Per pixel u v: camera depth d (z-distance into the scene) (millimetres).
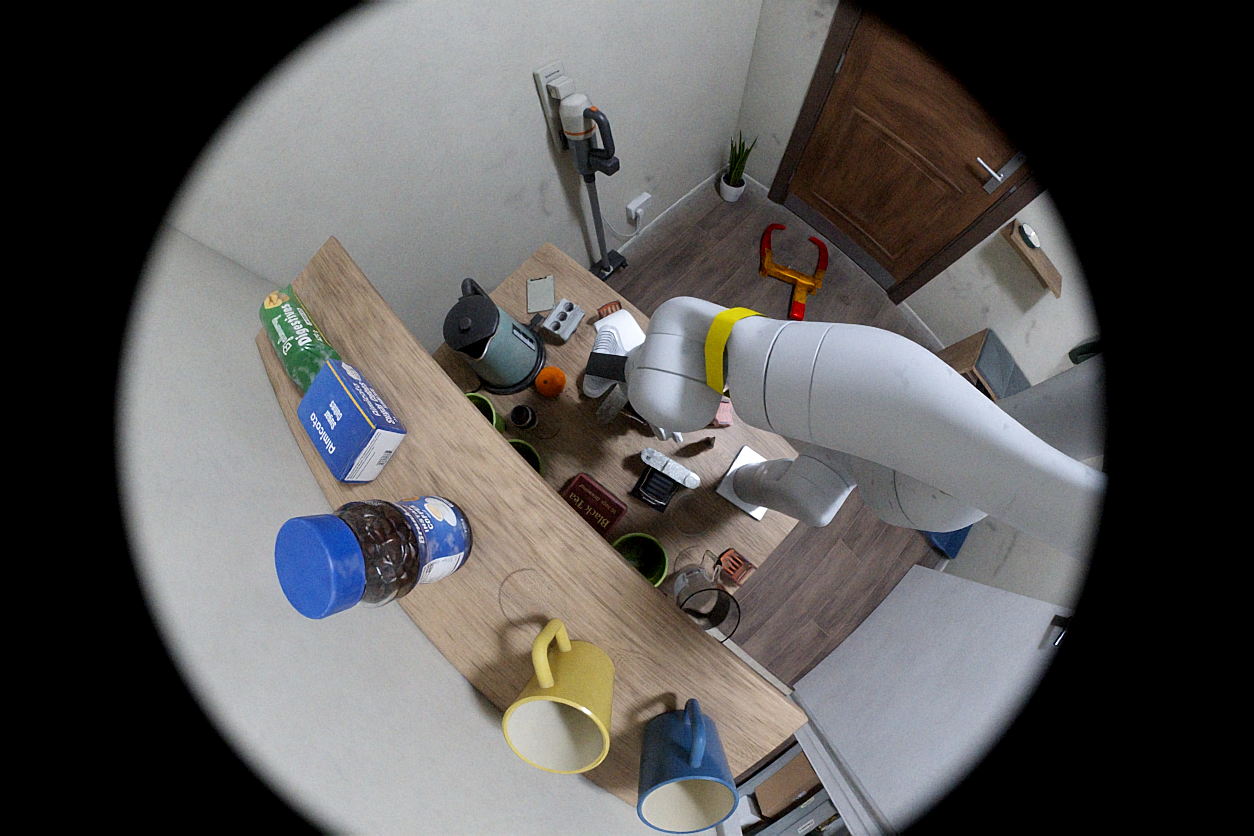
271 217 442
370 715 176
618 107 908
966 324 1256
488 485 312
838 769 792
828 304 1644
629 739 267
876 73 693
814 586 1467
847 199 1350
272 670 139
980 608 839
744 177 1748
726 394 237
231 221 369
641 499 735
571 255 1461
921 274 1304
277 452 301
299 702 138
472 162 748
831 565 1472
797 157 1356
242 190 348
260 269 496
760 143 1454
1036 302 802
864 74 734
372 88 402
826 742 958
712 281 1713
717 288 1705
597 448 762
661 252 1759
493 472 313
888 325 1597
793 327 167
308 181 457
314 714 140
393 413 327
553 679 211
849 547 1475
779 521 706
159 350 185
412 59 404
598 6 516
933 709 685
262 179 369
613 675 262
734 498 710
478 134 686
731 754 254
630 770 261
